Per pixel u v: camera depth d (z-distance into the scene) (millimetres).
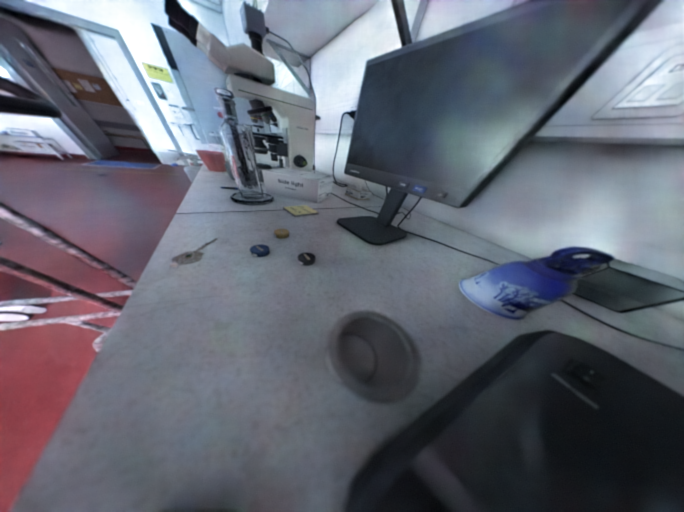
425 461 84
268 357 138
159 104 2947
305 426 107
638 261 278
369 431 109
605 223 294
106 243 1155
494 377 124
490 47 152
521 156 356
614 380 133
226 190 520
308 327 166
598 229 301
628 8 105
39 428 461
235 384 121
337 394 123
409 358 98
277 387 122
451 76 180
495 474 84
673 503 83
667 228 251
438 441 91
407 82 215
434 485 78
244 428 103
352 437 106
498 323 203
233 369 128
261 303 182
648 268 272
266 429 104
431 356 157
